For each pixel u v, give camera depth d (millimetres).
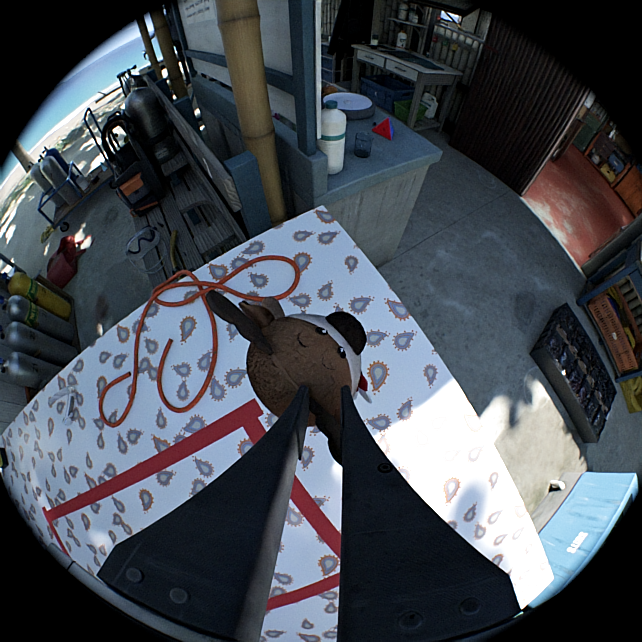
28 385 825
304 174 672
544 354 1298
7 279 821
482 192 1882
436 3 776
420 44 1499
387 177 817
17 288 911
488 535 377
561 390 1268
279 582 358
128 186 992
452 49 1309
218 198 990
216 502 58
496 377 1382
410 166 825
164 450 446
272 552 54
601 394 1157
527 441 1241
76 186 1724
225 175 553
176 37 843
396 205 1066
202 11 400
